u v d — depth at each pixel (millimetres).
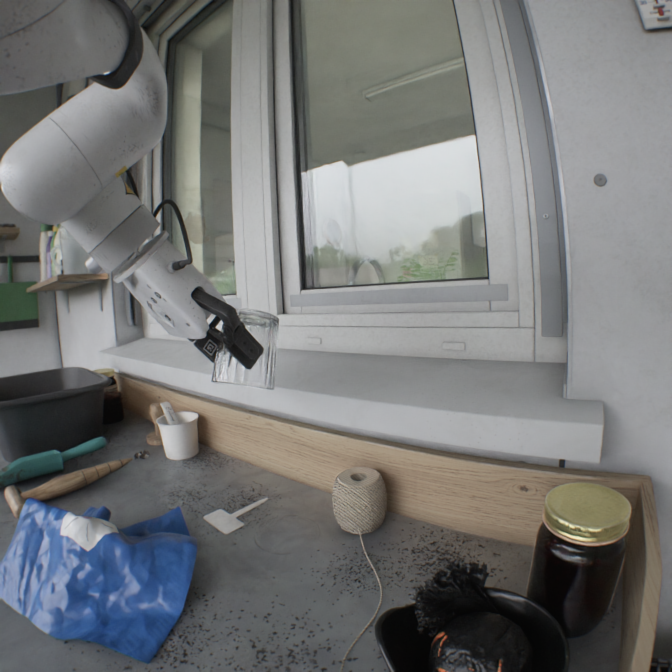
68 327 1459
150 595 292
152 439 733
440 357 562
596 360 348
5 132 1320
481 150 517
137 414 945
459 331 541
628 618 202
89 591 274
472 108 524
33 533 305
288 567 371
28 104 1391
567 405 355
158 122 257
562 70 334
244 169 798
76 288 1334
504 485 380
